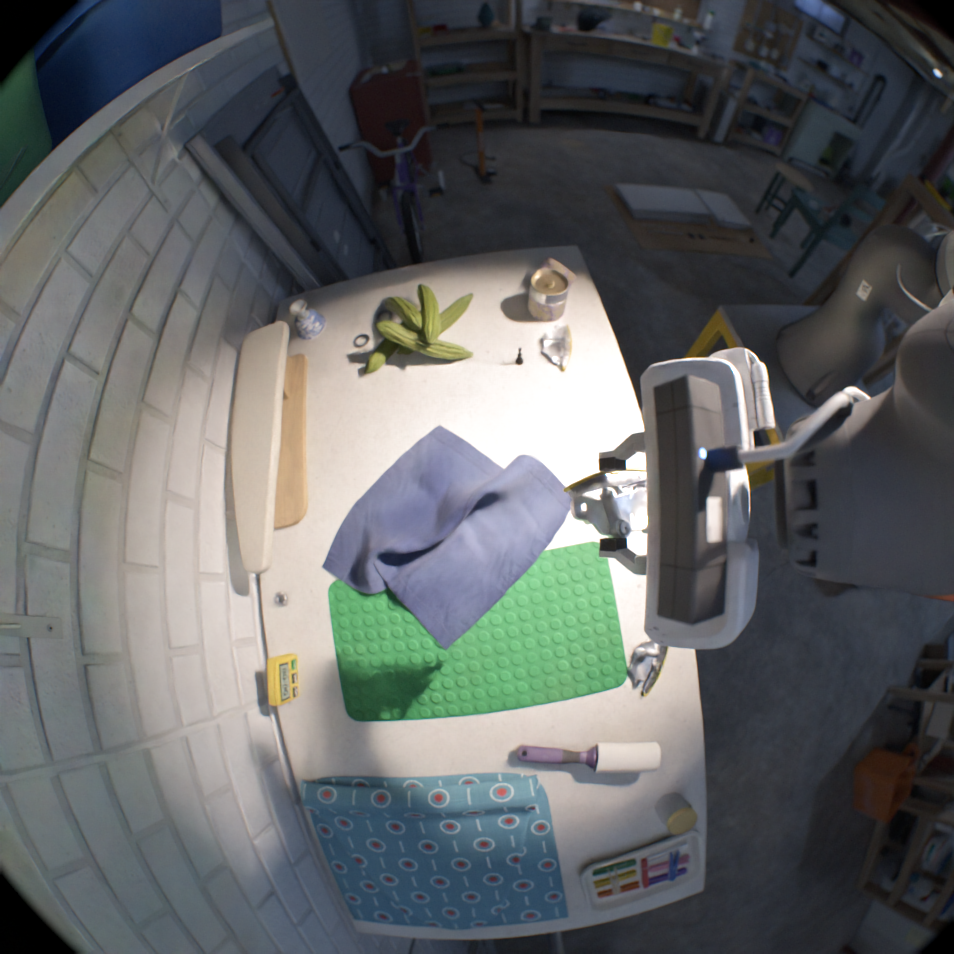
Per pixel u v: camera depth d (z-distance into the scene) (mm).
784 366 664
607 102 2035
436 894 408
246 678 500
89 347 263
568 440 654
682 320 1606
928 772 664
